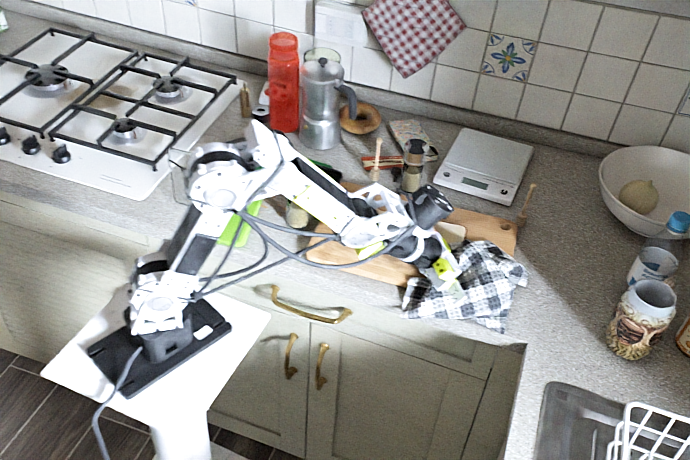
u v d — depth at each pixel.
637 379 1.169
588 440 1.088
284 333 1.517
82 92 1.687
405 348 1.397
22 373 2.163
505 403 1.396
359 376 1.535
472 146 1.575
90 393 1.113
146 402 1.105
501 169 1.519
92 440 2.013
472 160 1.538
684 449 1.086
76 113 1.592
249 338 1.202
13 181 1.451
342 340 1.457
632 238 1.414
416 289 1.264
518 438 1.078
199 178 0.925
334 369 1.538
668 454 1.079
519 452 1.062
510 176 1.503
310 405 1.676
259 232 0.968
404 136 1.608
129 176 1.473
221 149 0.954
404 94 1.693
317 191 0.981
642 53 1.426
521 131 1.626
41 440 2.008
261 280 1.434
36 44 1.832
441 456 1.611
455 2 1.490
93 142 1.550
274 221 1.401
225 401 1.833
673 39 1.389
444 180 1.492
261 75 1.789
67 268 1.664
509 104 1.601
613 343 1.186
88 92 1.651
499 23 1.486
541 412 1.112
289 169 0.938
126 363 1.119
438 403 1.493
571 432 1.096
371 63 1.658
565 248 1.384
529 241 1.394
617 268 1.351
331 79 1.462
